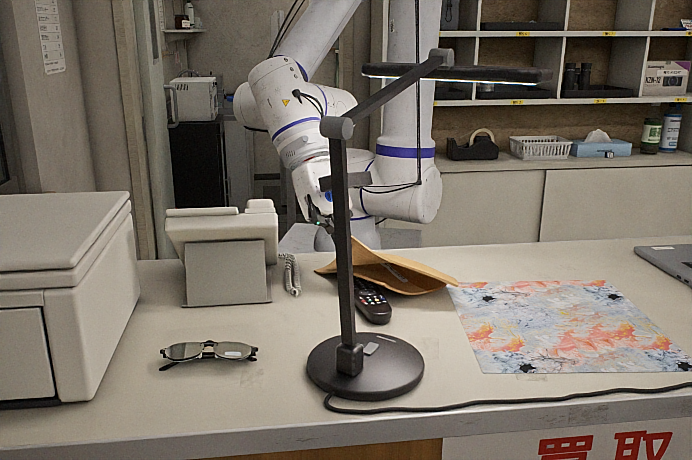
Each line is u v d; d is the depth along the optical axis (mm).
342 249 761
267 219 1037
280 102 1094
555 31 2160
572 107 2507
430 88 1546
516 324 1007
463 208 2337
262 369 876
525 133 2516
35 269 735
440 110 2439
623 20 2360
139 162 2352
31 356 761
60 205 958
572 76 2321
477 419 782
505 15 2356
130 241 1039
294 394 816
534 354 914
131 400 803
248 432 744
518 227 2393
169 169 3122
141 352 922
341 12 1426
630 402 806
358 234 1705
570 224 2401
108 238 898
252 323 1013
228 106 4618
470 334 975
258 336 970
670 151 2499
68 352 765
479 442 973
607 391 815
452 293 1125
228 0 5289
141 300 1098
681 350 926
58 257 741
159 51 2989
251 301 1080
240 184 4272
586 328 994
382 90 792
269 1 5335
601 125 2548
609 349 929
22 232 832
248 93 1282
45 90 1859
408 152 1548
